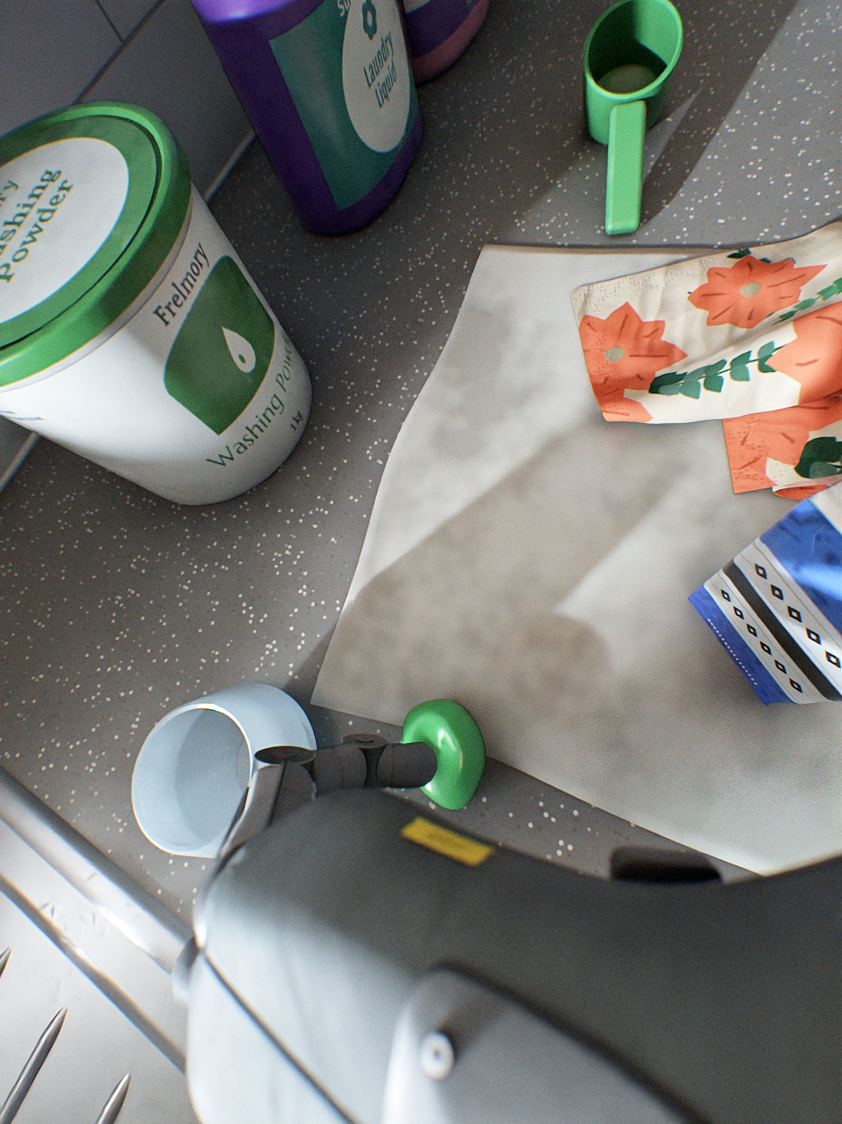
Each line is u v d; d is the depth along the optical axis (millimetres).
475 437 263
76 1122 206
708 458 231
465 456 261
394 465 268
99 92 306
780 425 219
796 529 122
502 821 203
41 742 264
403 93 311
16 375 169
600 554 228
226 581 270
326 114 271
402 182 344
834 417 209
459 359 282
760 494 220
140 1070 207
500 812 204
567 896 54
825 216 260
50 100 287
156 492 279
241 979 62
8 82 269
